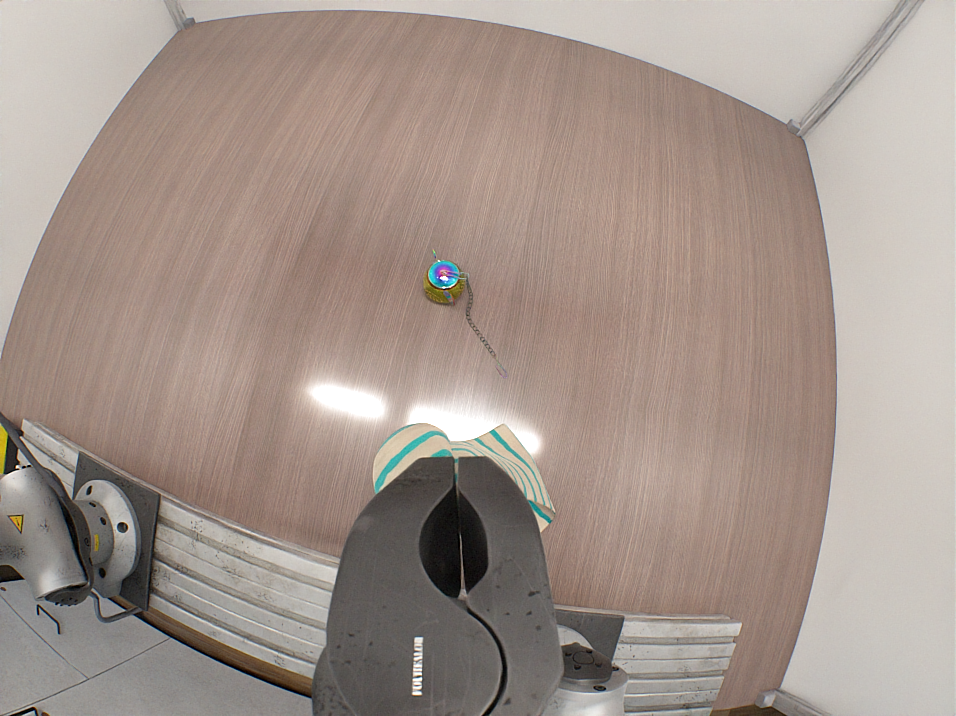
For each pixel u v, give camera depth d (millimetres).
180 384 410
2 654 315
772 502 419
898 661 206
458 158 490
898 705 169
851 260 450
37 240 430
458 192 479
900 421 329
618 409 433
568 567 395
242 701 738
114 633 724
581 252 470
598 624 340
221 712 655
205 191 465
